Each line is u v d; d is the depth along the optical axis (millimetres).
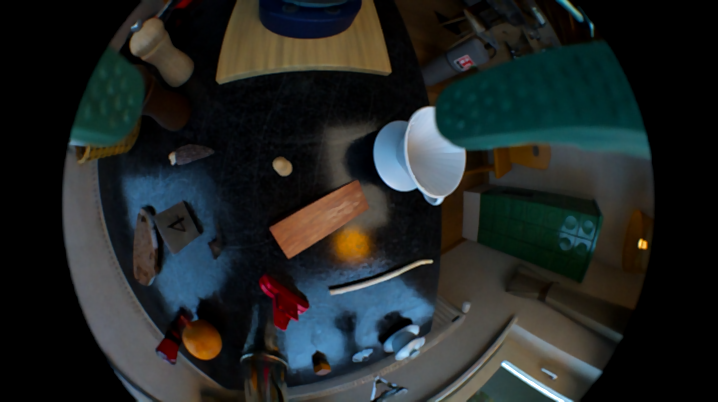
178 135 145
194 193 174
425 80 1104
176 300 162
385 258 316
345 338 320
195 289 183
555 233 647
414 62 272
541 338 318
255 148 203
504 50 871
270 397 143
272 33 153
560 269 575
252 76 176
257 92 186
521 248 956
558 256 609
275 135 211
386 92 262
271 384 175
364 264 301
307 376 305
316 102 223
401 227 318
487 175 1598
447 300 845
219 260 201
